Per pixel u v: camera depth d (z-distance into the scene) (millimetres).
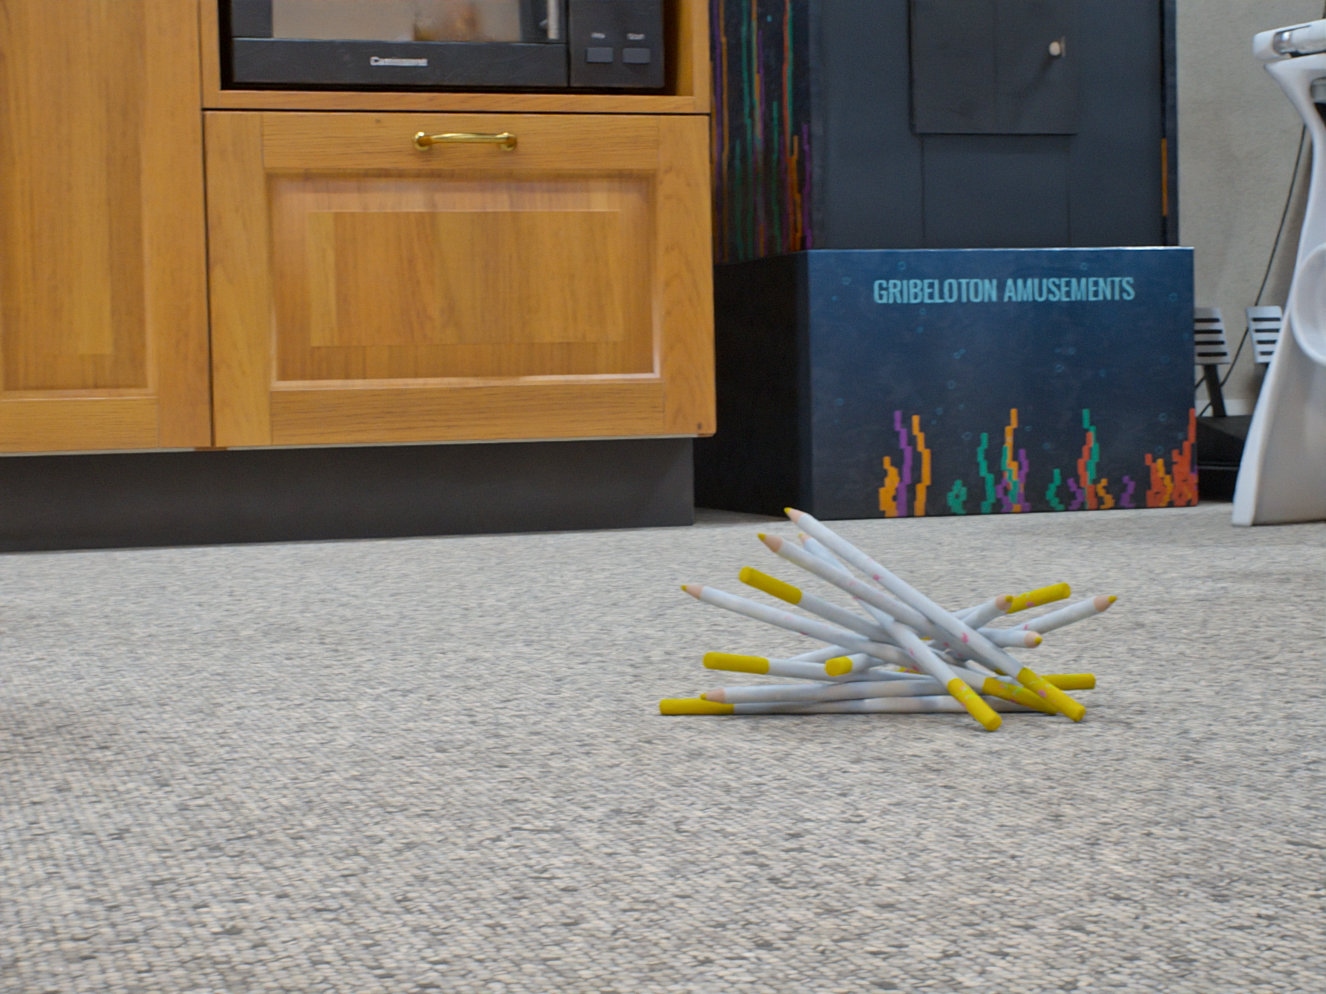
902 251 3117
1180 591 1992
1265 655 1530
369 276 2858
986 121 3163
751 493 3307
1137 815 985
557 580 2245
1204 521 2923
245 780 1124
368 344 2860
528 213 2908
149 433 2794
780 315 3182
